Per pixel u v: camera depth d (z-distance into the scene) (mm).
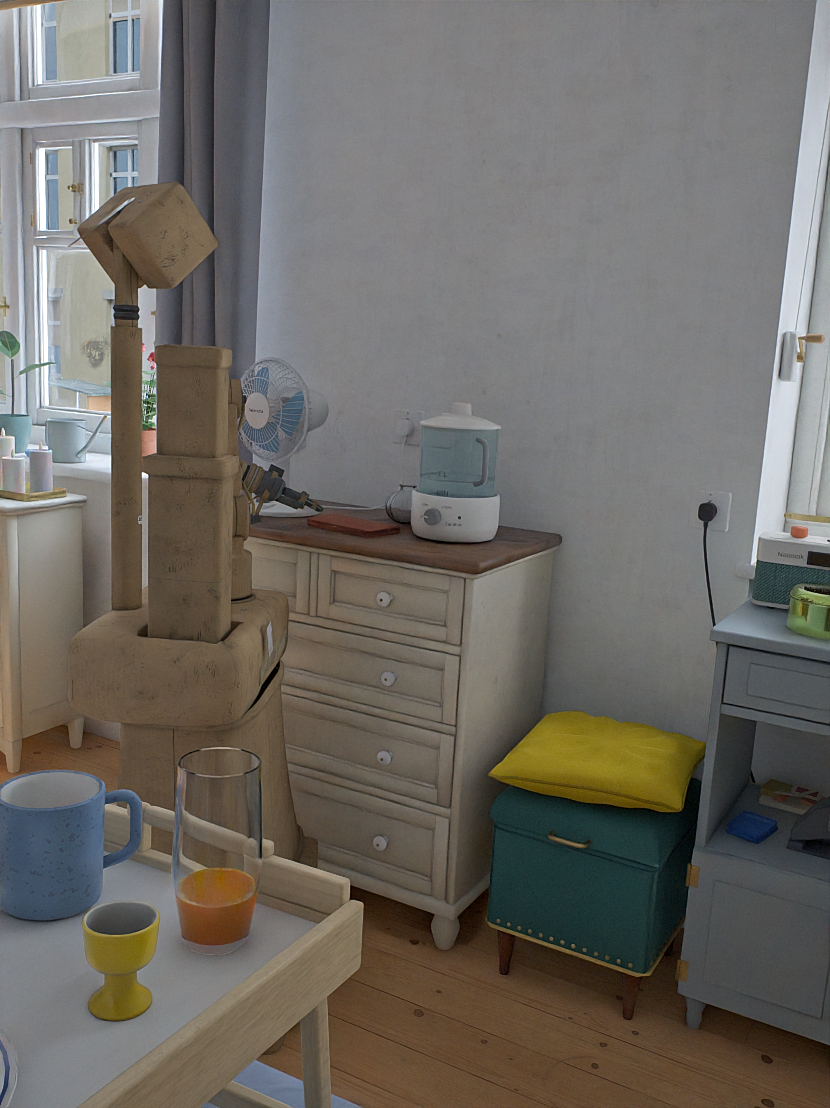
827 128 2236
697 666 2280
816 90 2089
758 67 2047
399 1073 1847
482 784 2213
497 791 2289
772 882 1857
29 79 3436
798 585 1884
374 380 2571
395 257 2494
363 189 2509
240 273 2572
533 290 2338
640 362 2244
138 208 1698
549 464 2379
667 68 2130
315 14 2504
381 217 2497
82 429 3195
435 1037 1948
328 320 2610
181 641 1709
